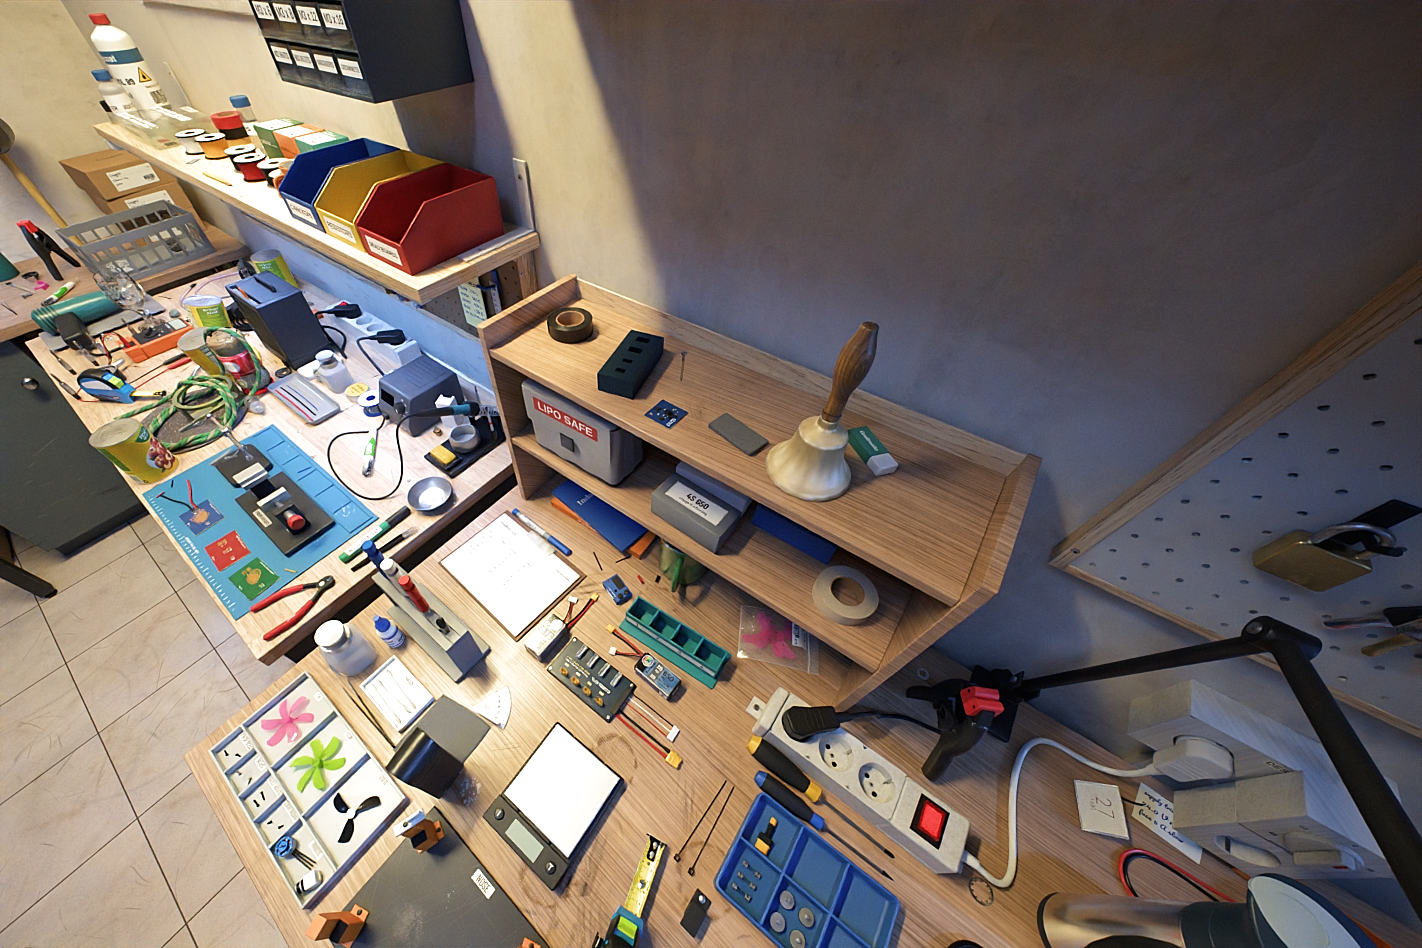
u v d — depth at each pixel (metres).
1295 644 0.305
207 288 1.399
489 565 0.770
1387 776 0.436
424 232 0.608
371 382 1.097
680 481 0.626
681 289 0.607
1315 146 0.271
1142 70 0.292
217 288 1.398
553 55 0.528
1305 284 0.302
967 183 0.374
